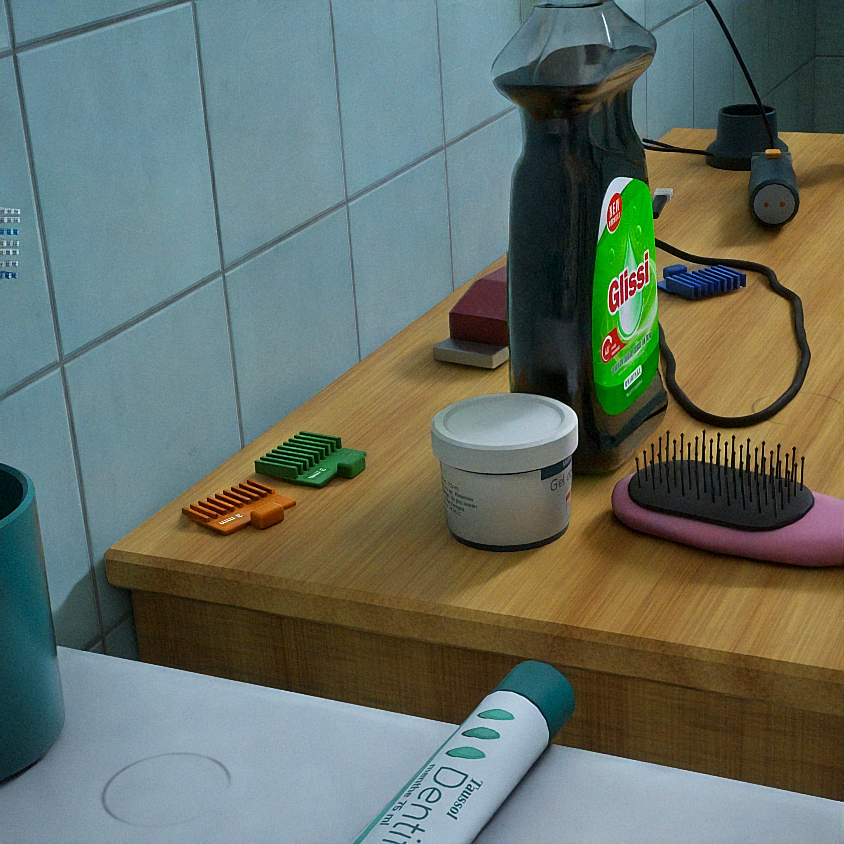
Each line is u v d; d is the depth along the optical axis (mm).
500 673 800
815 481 877
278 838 554
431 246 1190
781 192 1279
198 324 927
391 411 1005
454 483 822
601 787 569
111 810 575
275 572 820
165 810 573
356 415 1003
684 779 570
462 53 1203
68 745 614
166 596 874
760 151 1471
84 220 824
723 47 1805
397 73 1113
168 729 620
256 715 625
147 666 664
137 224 865
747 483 827
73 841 560
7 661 580
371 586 800
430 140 1170
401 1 1107
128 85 845
